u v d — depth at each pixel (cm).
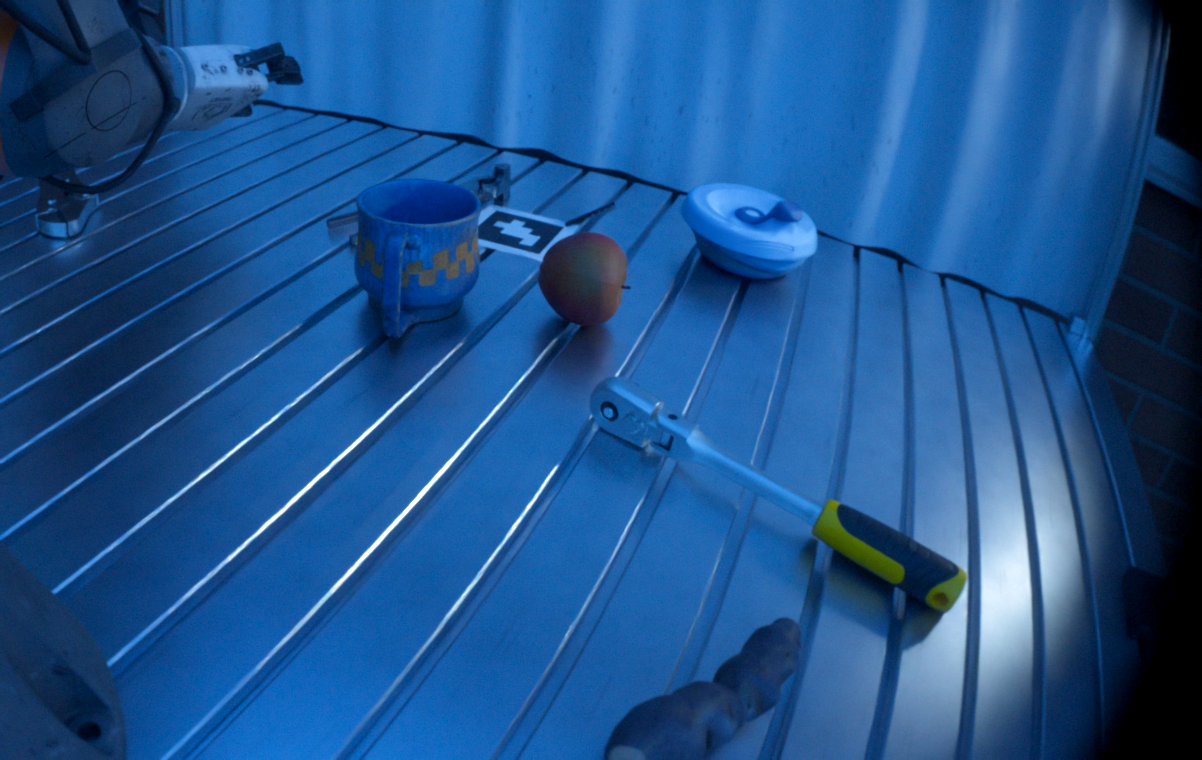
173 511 42.6
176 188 82.6
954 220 63.8
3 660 22.8
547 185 83.0
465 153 91.7
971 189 61.8
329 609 37.2
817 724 27.5
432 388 51.3
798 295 64.7
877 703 27.8
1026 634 28.4
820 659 30.7
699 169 80.9
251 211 76.7
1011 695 25.5
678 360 53.7
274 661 33.8
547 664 32.5
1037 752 22.2
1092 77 47.3
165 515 42.1
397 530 41.3
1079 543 33.8
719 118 77.2
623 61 81.2
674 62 77.8
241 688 31.9
